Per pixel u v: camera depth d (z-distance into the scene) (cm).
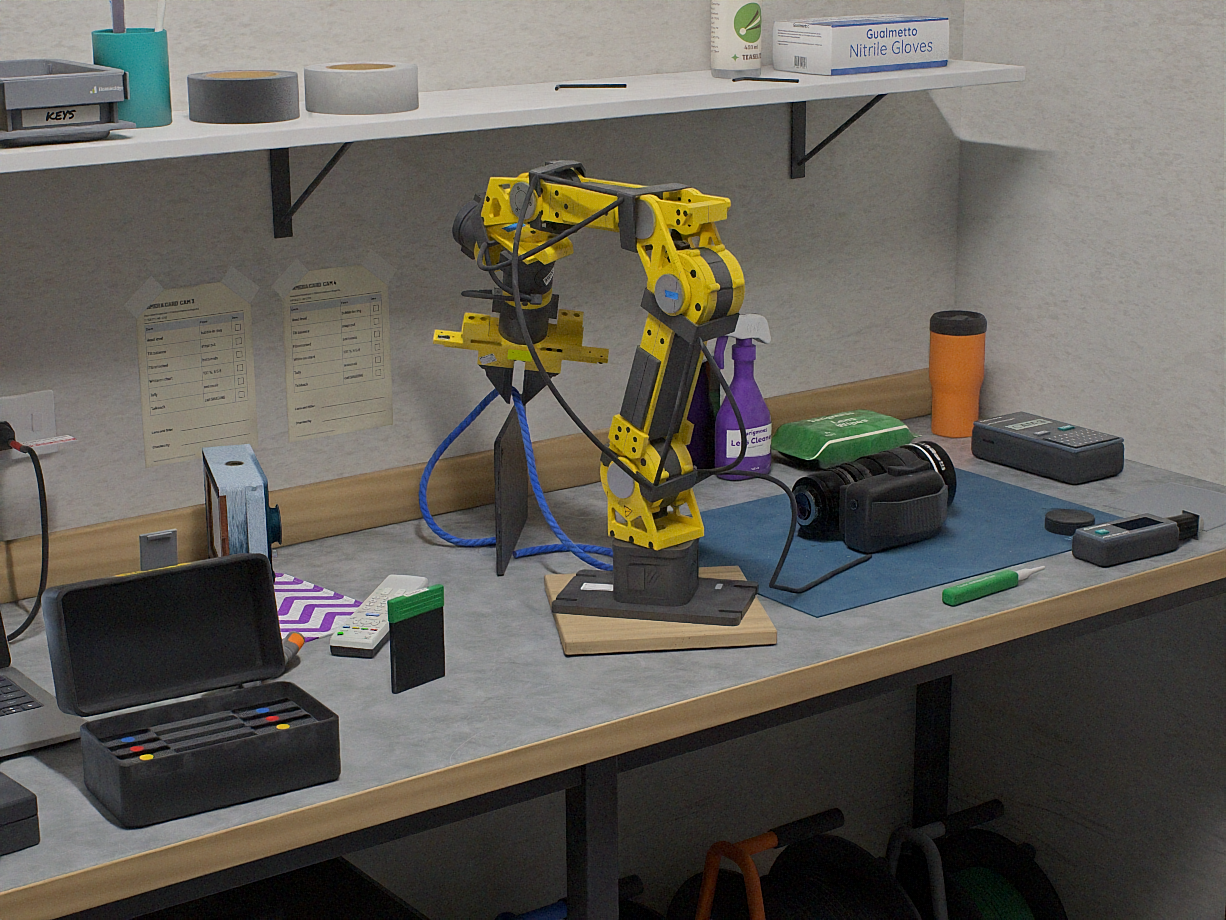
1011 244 324.3
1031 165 318.5
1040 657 333.4
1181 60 293.6
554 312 253.6
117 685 208.7
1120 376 311.3
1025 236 321.8
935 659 243.0
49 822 195.3
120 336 256.5
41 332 250.7
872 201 321.6
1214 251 294.4
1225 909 299.8
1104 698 324.0
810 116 311.2
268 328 267.7
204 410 264.8
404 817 211.3
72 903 186.3
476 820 302.6
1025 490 294.0
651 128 295.3
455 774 207.3
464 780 208.0
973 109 326.1
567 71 285.4
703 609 240.4
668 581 240.7
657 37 292.7
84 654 207.1
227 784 197.3
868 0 313.0
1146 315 305.7
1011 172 321.9
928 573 260.3
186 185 257.4
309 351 271.6
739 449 298.8
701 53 297.5
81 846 190.5
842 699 243.1
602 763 223.5
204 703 207.2
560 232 245.7
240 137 233.6
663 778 321.4
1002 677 340.8
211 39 255.4
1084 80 307.8
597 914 227.5
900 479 268.2
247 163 261.4
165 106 239.5
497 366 257.4
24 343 249.8
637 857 321.6
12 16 241.1
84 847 190.3
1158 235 301.7
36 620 247.2
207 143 231.5
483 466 288.1
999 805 319.3
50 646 204.7
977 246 330.0
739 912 295.6
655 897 325.4
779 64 296.0
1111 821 327.0
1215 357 297.1
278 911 233.8
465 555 269.1
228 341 264.7
